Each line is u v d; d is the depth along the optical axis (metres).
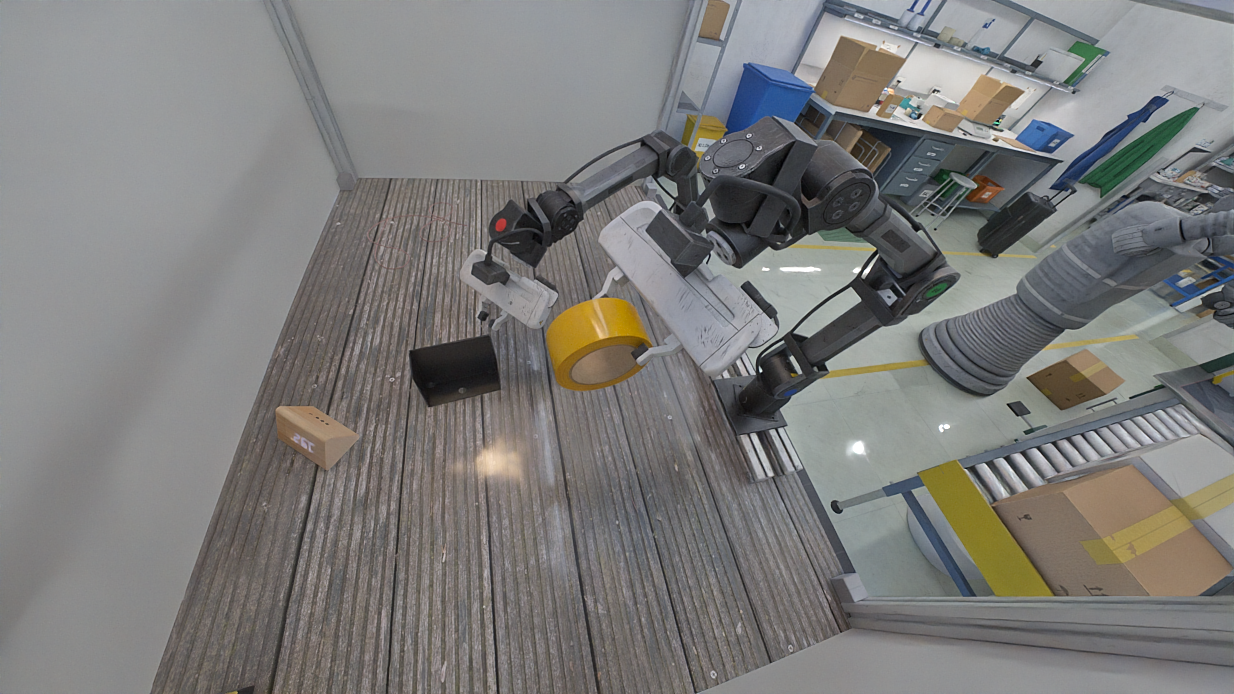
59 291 0.347
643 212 0.360
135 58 0.437
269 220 0.703
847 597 0.583
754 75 2.724
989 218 4.205
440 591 0.514
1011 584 0.786
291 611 0.466
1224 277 5.056
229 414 0.565
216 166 0.569
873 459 1.750
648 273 0.351
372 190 1.060
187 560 0.463
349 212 0.982
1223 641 0.244
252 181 0.657
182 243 0.499
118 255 0.408
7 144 0.311
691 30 0.925
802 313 2.351
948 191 3.833
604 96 1.057
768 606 0.576
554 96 1.028
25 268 0.321
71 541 0.339
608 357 0.423
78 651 0.333
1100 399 2.425
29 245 0.324
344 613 0.477
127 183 0.422
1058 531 0.713
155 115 0.463
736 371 0.842
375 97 0.926
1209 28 2.672
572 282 0.962
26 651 0.296
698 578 0.586
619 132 1.161
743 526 0.652
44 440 0.326
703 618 0.551
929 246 0.394
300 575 0.492
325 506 0.551
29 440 0.314
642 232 0.364
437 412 0.681
